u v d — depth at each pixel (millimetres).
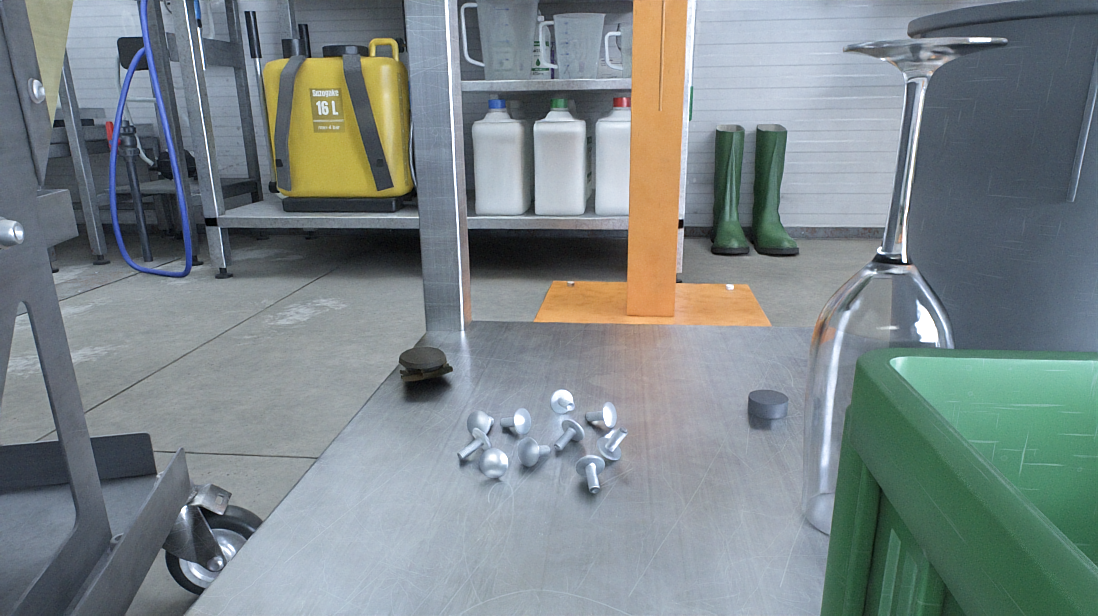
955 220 397
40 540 544
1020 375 208
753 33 2168
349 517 345
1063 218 355
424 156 582
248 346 1355
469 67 2288
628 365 539
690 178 2317
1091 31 327
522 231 2423
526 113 2311
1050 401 210
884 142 2220
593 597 287
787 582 294
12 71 445
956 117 386
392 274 1917
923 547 161
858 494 212
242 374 1213
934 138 404
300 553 318
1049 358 208
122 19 2362
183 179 1985
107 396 1128
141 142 2347
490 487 370
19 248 439
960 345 409
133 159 2017
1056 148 349
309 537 329
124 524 563
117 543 468
